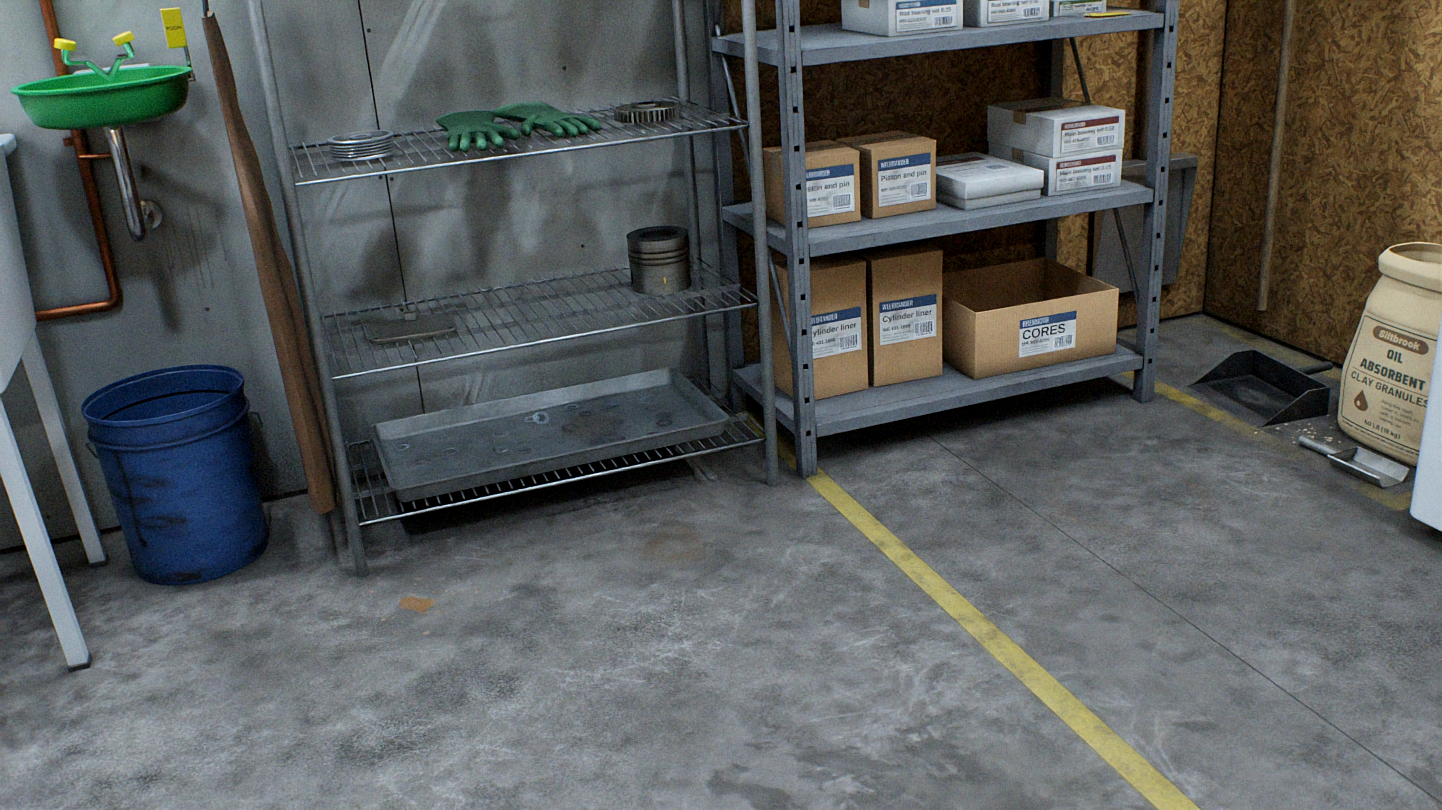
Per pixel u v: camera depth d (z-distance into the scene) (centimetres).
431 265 274.6
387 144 229.8
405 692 206.6
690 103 266.9
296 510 273.7
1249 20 318.7
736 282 297.4
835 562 238.0
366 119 259.8
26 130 238.2
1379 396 261.9
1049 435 285.7
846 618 219.4
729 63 283.2
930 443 285.8
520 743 192.0
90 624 233.3
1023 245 327.4
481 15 261.0
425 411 285.1
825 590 228.7
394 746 193.2
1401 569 222.2
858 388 285.9
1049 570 230.1
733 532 251.8
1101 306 292.6
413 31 257.3
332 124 257.7
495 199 274.8
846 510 256.8
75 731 201.4
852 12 266.5
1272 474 260.3
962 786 176.5
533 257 282.2
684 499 267.0
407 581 241.3
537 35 266.3
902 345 286.1
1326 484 254.5
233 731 199.1
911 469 273.7
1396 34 278.0
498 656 215.0
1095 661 202.5
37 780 190.0
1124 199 278.4
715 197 291.8
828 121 296.5
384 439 276.1
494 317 283.6
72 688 213.2
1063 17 269.4
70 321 252.3
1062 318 290.1
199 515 240.9
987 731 187.6
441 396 285.3
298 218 217.8
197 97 247.1
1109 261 334.5
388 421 276.0
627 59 274.8
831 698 198.1
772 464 268.4
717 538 249.8
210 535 243.4
